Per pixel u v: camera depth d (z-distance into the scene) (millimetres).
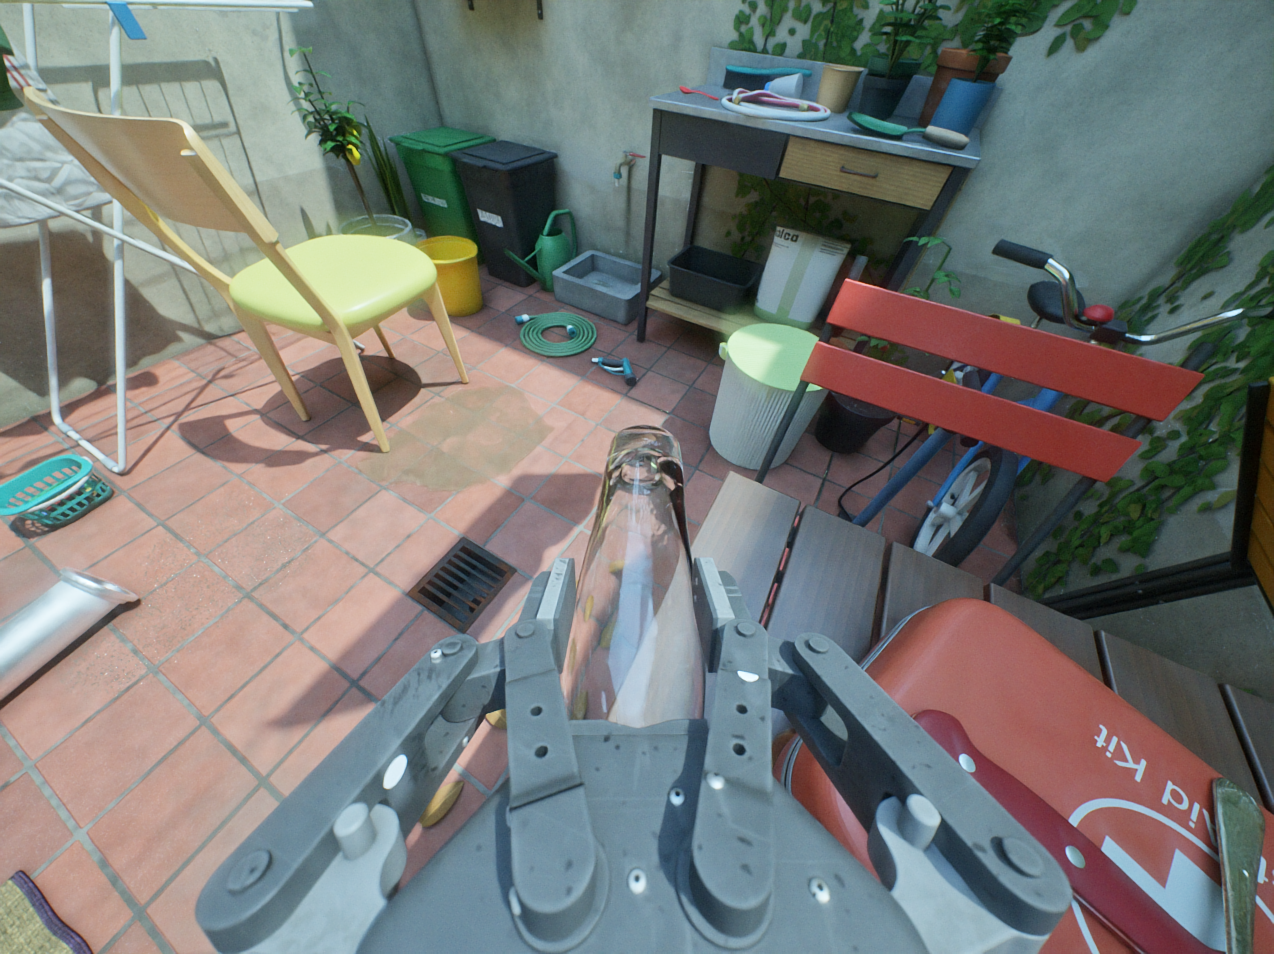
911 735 84
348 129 1482
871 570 338
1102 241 1220
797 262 1430
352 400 1454
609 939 56
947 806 71
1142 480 943
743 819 63
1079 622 320
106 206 1273
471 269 1732
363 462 1277
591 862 57
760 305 1600
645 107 1573
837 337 1579
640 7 1387
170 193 756
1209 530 764
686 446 1413
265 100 1477
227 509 1139
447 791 771
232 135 1442
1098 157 1122
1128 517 933
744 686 89
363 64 1678
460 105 1943
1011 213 1275
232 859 63
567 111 1723
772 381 1088
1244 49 923
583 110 1690
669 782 76
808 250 1407
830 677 98
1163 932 147
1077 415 1244
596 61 1553
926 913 63
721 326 1576
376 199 1932
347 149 1483
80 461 1081
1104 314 771
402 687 94
